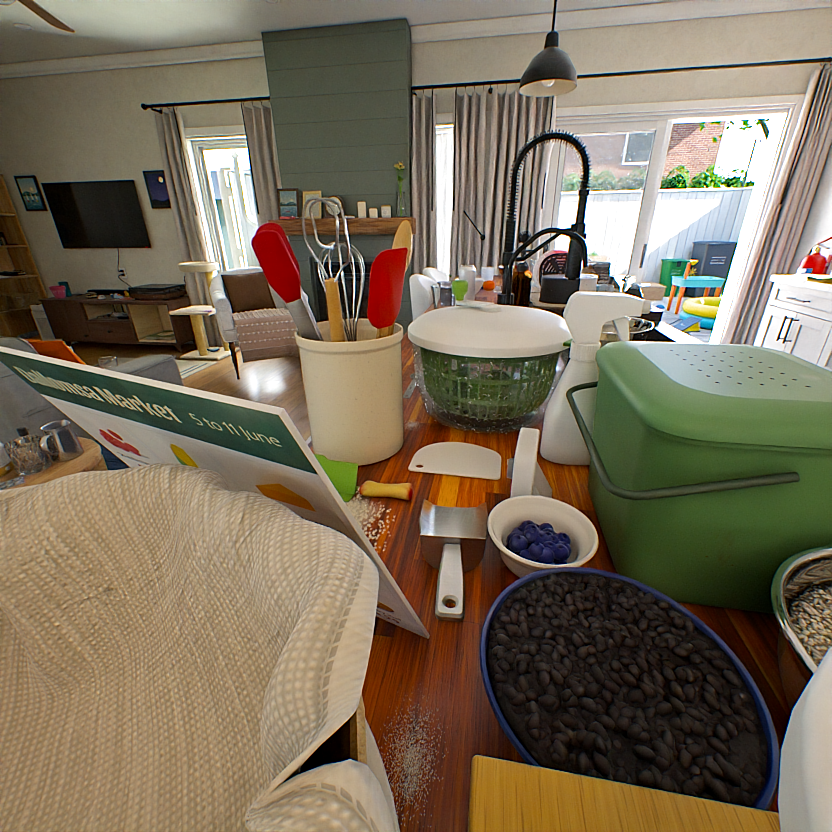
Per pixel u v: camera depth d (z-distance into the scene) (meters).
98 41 3.469
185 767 0.131
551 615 0.258
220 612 0.140
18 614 0.150
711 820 0.123
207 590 0.142
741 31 3.001
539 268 1.898
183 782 0.129
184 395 0.147
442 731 0.257
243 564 0.135
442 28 3.249
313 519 0.198
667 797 0.128
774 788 0.180
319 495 0.168
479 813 0.125
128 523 0.159
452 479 0.516
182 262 4.320
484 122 3.378
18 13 3.015
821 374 0.321
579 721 0.205
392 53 3.246
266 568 0.124
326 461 0.476
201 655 0.143
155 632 0.157
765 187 3.361
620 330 0.480
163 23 3.184
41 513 0.151
